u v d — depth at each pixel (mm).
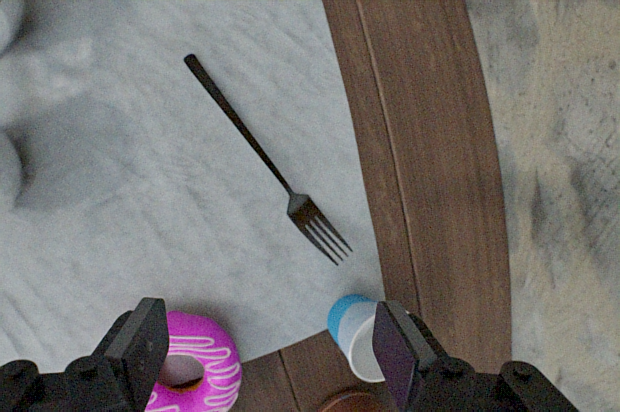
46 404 59
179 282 266
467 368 80
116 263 246
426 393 72
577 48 260
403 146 336
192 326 242
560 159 314
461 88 361
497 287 407
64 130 224
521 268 399
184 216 265
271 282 295
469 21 362
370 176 324
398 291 346
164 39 247
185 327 240
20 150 208
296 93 292
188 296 269
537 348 393
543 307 375
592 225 294
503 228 402
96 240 239
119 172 243
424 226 353
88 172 234
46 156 220
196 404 243
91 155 234
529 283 391
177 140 258
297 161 296
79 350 236
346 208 316
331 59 301
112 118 238
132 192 248
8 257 211
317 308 313
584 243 307
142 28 240
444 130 355
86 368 67
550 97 305
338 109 307
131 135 245
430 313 366
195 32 256
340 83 306
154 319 101
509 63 339
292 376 310
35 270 220
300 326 308
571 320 337
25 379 59
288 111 290
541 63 302
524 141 352
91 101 230
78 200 232
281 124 289
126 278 250
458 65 358
